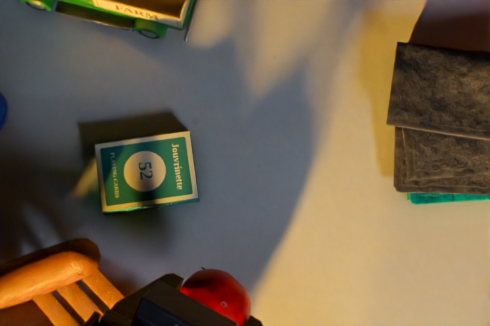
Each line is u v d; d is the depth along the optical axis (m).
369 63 0.854
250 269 0.810
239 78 0.850
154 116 0.841
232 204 0.823
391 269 0.810
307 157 0.833
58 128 0.838
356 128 0.840
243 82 0.849
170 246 0.814
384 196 0.825
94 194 0.824
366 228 0.819
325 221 0.820
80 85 0.848
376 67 0.854
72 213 0.820
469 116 0.810
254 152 0.834
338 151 0.835
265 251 0.813
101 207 0.803
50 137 0.836
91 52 0.855
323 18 0.865
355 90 0.848
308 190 0.826
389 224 0.820
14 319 0.771
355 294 0.805
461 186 0.808
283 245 0.815
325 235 0.817
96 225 0.818
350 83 0.850
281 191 0.826
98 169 0.810
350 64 0.854
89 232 0.816
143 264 0.810
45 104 0.843
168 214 0.820
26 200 0.823
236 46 0.858
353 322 0.799
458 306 0.803
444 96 0.814
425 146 0.808
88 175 0.828
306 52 0.857
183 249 0.813
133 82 0.849
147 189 0.806
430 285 0.807
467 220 0.821
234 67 0.853
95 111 0.842
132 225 0.818
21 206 0.821
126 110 0.843
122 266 0.810
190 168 0.811
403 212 0.822
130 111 0.842
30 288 0.751
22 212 0.820
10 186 0.826
